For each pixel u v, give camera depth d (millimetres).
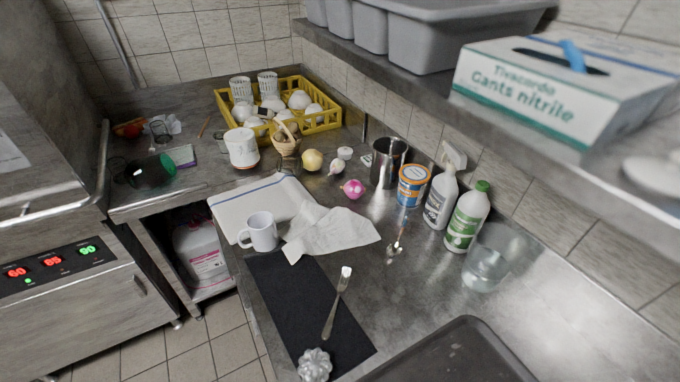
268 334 705
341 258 872
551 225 706
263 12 1473
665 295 554
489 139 395
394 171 1050
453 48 501
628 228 288
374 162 1060
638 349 613
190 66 1463
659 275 552
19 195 813
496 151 391
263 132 1354
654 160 298
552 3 525
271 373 1431
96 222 962
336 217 968
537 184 705
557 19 566
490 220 850
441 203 884
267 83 1538
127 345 1519
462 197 801
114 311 1251
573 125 341
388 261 866
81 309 1164
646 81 335
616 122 328
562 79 336
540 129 376
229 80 1497
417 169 990
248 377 1417
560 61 434
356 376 641
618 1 485
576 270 675
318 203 1045
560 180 330
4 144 732
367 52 609
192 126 1449
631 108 324
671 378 577
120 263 1123
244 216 989
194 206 1661
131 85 1394
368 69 589
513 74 383
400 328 720
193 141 1346
